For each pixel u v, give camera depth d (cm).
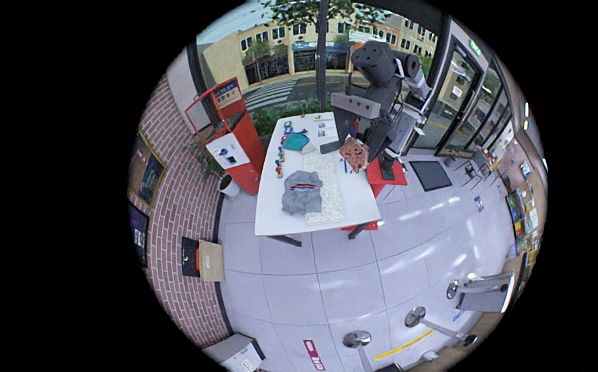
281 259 103.8
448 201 144.4
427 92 24.4
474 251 98.0
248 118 80.6
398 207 137.8
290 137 74.6
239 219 119.7
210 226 93.7
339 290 92.0
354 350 49.0
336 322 72.5
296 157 69.9
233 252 98.4
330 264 105.2
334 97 17.5
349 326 69.8
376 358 36.6
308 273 99.3
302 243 114.1
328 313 78.2
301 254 108.4
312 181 58.4
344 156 30.9
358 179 63.5
